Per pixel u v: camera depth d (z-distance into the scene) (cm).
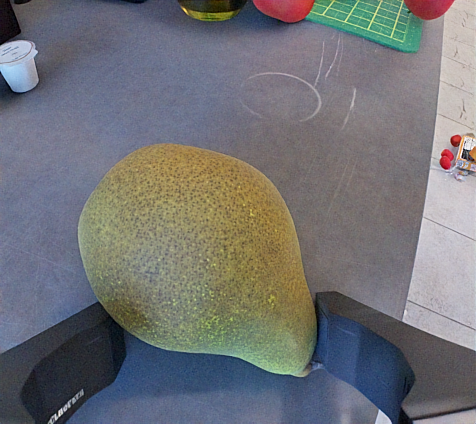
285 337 11.8
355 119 24.6
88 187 19.4
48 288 15.7
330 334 12.3
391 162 22.4
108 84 25.1
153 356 14.4
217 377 14.2
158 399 13.4
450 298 116.0
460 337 107.6
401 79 28.6
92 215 10.8
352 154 22.5
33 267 16.3
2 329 14.3
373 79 28.1
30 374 8.3
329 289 16.9
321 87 26.6
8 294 15.3
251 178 11.3
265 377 14.3
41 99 23.7
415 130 24.6
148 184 10.3
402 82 28.3
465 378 7.6
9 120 22.3
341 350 11.9
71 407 10.1
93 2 33.8
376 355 10.4
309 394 14.0
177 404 13.4
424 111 26.2
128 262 9.8
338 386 14.2
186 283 9.7
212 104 24.3
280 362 12.5
